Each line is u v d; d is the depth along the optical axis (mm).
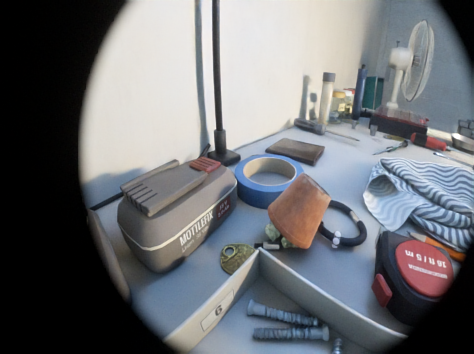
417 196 249
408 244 142
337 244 178
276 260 131
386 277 128
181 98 280
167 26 233
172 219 138
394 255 136
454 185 254
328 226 209
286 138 438
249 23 354
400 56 912
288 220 160
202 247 171
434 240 181
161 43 233
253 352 100
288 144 392
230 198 202
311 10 530
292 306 128
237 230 194
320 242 188
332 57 750
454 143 511
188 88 286
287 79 515
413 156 420
